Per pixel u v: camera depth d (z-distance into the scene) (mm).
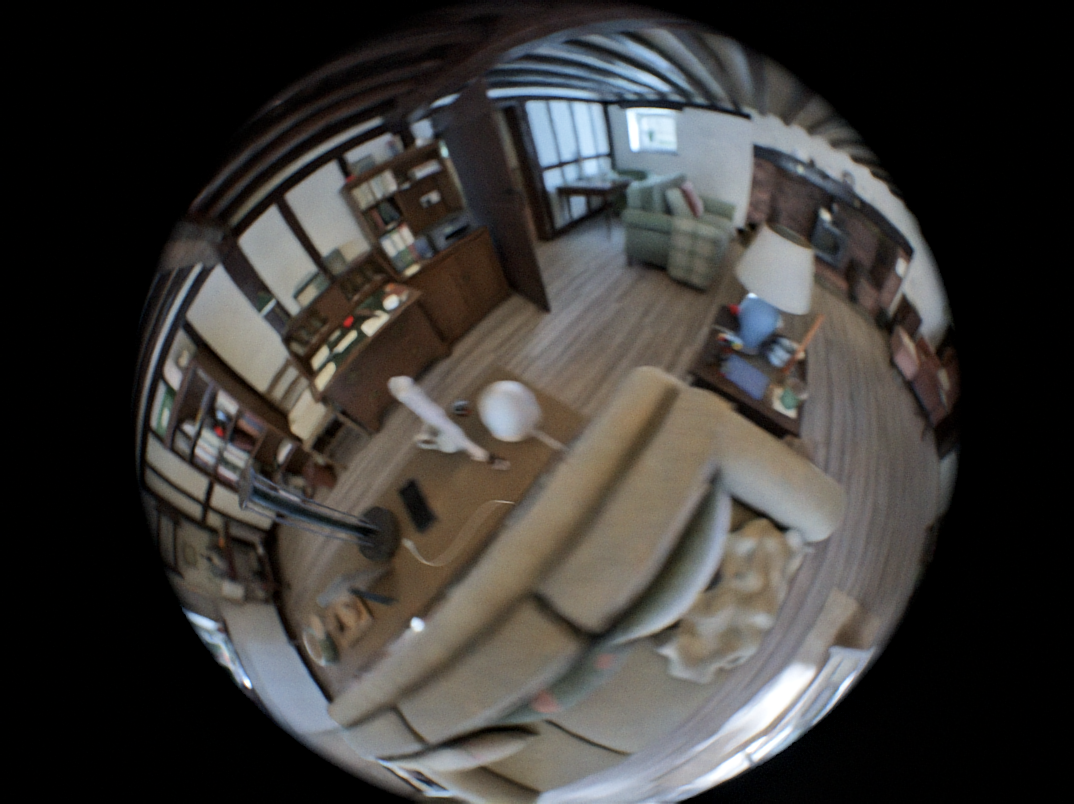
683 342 1655
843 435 966
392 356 1643
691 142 1742
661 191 1565
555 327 1968
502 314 2203
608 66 617
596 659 401
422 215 1576
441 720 197
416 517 565
